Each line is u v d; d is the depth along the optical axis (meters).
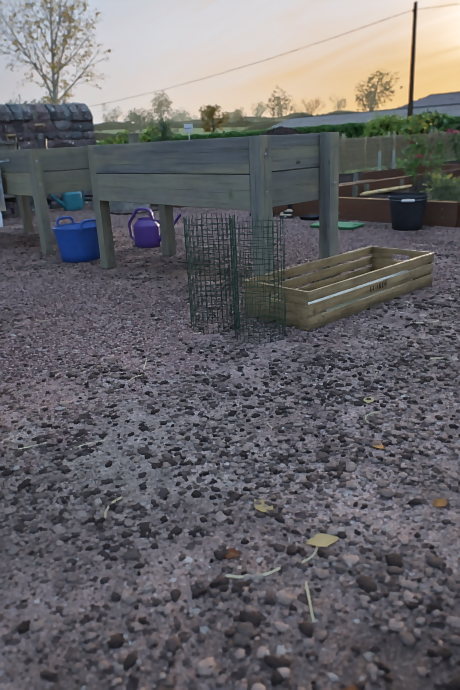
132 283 3.257
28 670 0.862
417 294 2.730
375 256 3.091
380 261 3.077
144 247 4.363
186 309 2.686
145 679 0.838
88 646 0.891
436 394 1.690
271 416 1.603
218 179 2.730
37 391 1.860
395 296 2.687
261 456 1.411
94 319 2.608
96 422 1.627
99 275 3.505
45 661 0.875
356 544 1.085
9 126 7.114
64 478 1.350
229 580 1.016
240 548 1.095
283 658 0.853
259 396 1.730
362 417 1.568
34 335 2.411
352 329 2.298
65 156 4.274
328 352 2.056
